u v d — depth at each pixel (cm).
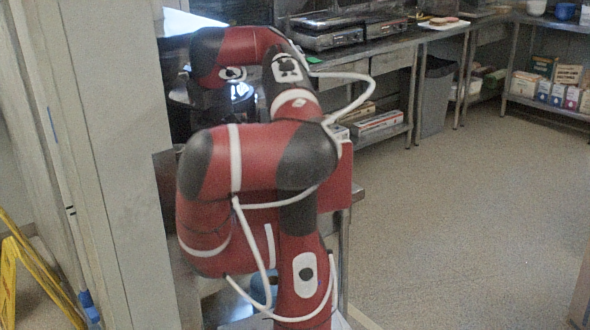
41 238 302.6
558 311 243.2
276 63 95.9
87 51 92.8
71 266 230.2
